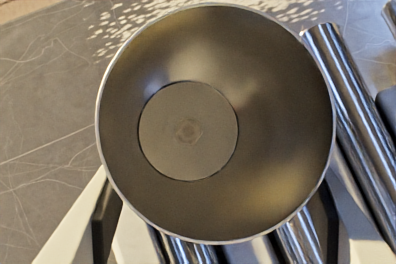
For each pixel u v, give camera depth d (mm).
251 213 158
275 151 174
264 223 150
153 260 275
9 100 329
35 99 328
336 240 143
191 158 200
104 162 143
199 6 145
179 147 200
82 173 314
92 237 144
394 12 294
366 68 317
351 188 277
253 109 188
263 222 150
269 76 170
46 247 130
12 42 339
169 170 200
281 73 164
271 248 274
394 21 295
